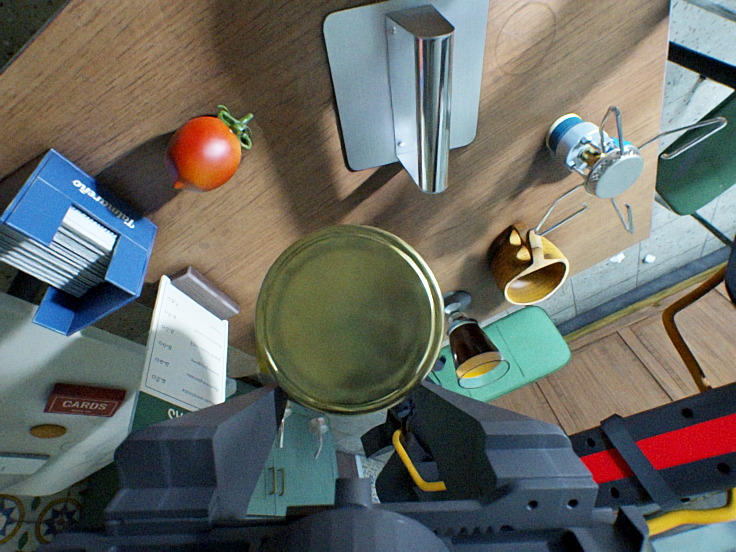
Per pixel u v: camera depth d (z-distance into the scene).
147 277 0.457
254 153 0.375
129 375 0.598
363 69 0.339
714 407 0.211
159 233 0.416
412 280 0.160
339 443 3.160
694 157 0.958
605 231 0.612
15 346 0.495
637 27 0.374
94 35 0.279
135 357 0.569
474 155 0.440
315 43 0.317
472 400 0.145
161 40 0.291
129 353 0.561
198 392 0.418
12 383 0.546
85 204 0.331
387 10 0.310
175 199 0.391
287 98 0.344
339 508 0.089
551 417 2.224
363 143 0.392
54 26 0.270
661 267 2.262
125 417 0.687
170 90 0.317
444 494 0.304
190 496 0.108
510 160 0.458
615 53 0.389
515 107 0.407
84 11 0.268
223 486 0.117
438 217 0.500
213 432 0.110
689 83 1.331
